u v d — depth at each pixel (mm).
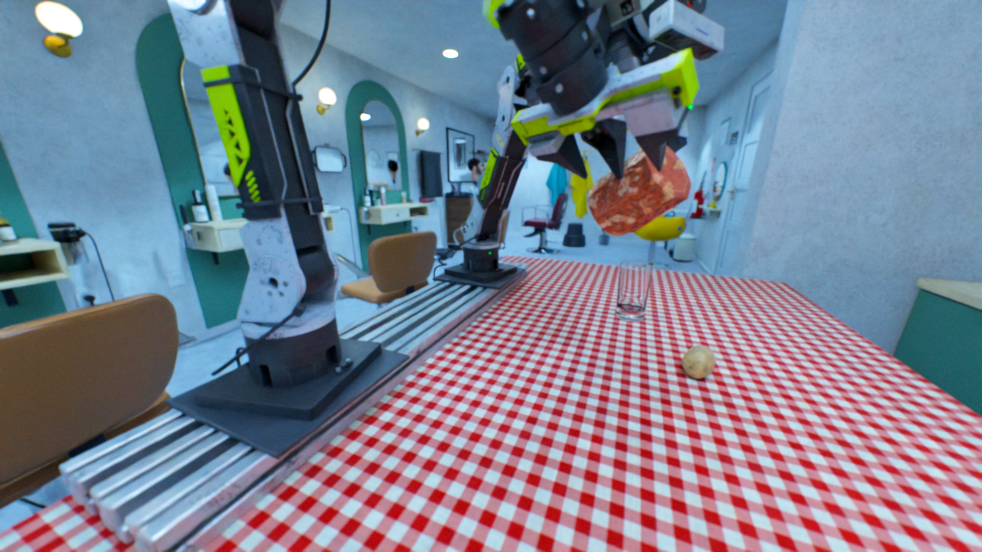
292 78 2653
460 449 350
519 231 6685
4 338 638
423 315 600
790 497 300
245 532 266
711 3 2208
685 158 5328
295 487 305
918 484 314
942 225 894
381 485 308
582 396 439
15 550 252
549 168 6143
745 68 3428
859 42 861
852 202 948
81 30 1631
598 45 264
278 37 320
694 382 472
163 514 246
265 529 268
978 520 281
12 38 1455
